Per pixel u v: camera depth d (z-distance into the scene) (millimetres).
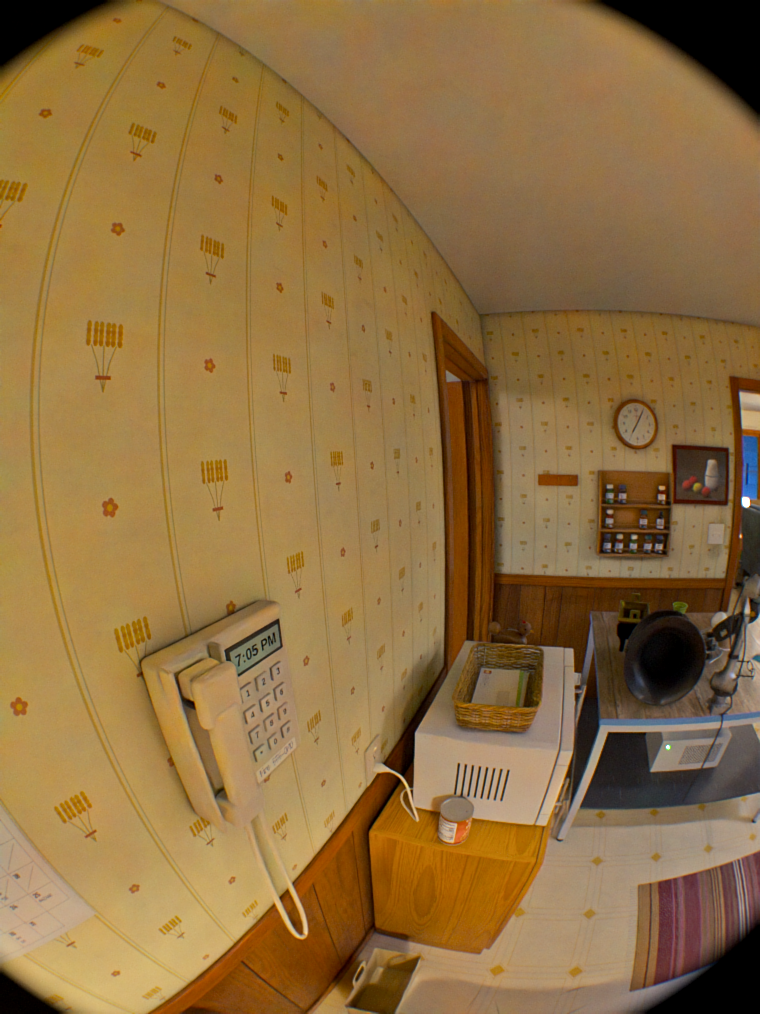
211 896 344
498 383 2095
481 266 1412
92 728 266
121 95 183
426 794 807
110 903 213
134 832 277
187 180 314
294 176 488
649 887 724
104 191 230
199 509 397
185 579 380
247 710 403
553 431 2005
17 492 222
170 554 363
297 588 556
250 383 457
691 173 437
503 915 643
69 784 230
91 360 270
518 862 603
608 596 1988
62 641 254
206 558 406
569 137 515
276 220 466
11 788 176
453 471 2181
